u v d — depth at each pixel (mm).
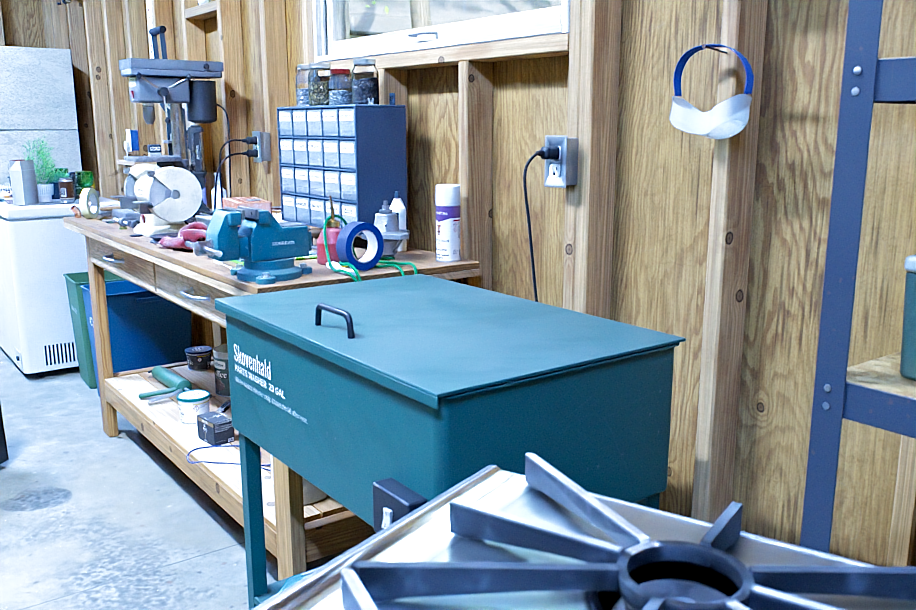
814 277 1584
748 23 1562
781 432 1683
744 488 1771
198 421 2725
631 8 1849
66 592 2298
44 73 4924
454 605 591
